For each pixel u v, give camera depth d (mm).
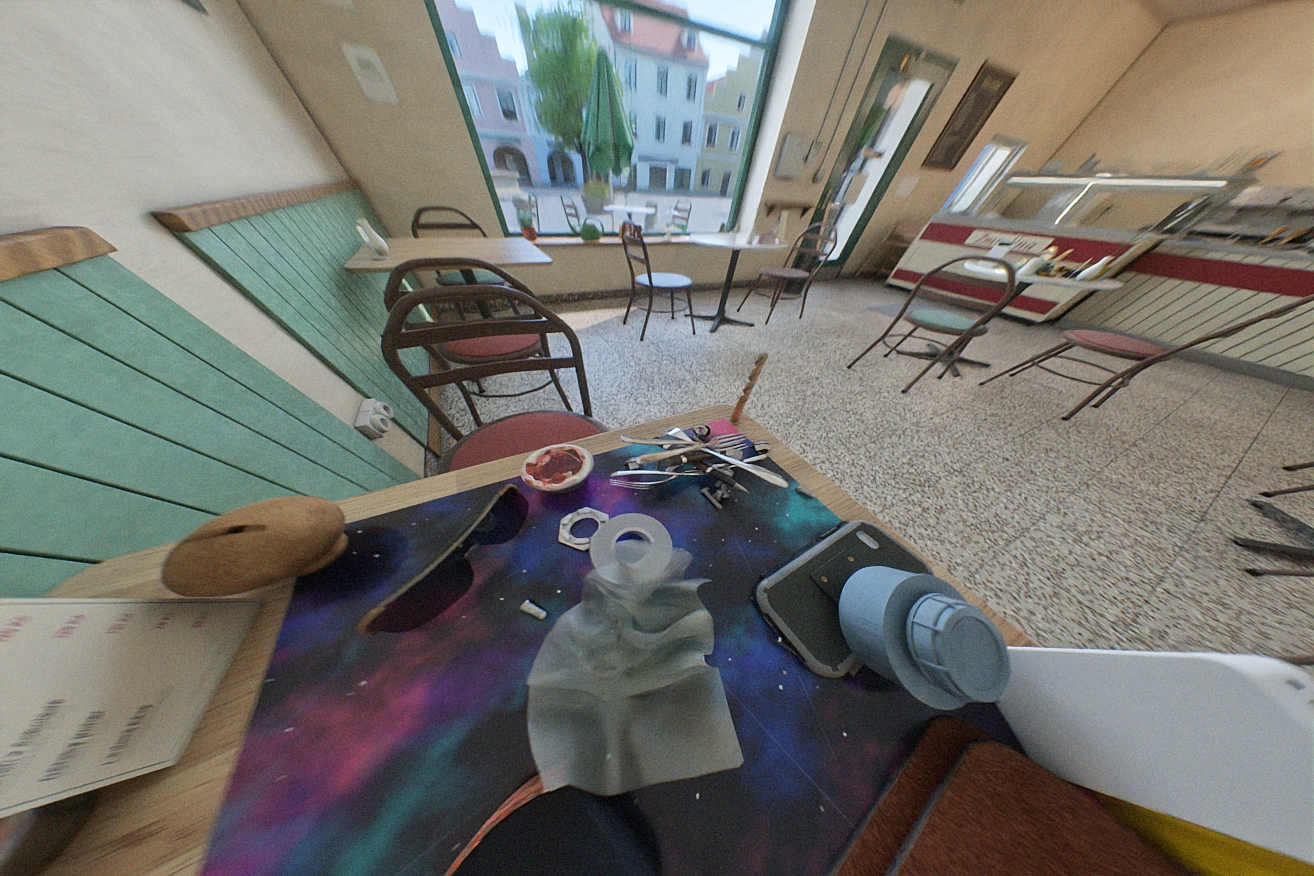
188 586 190
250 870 145
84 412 316
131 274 414
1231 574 975
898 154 2966
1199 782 131
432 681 202
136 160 506
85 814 152
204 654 196
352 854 150
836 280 4009
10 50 400
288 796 162
